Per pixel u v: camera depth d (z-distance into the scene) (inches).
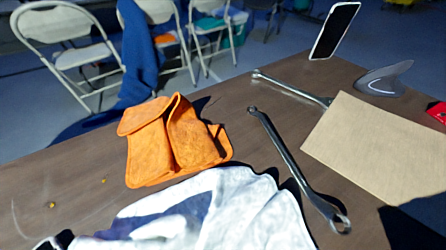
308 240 7.05
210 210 6.84
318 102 13.24
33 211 8.37
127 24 41.17
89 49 48.82
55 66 41.83
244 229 7.28
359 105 12.80
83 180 9.44
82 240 6.15
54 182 9.40
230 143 10.95
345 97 13.28
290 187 8.89
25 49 89.67
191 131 10.37
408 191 8.47
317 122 12.04
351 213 7.98
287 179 9.20
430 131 11.06
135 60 46.64
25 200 8.75
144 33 42.80
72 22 37.77
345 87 14.83
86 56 45.52
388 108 12.86
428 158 9.71
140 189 9.01
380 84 13.34
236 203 7.05
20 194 8.98
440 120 11.72
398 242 7.17
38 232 7.74
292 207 7.21
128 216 7.66
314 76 16.16
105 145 11.08
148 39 44.10
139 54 46.51
